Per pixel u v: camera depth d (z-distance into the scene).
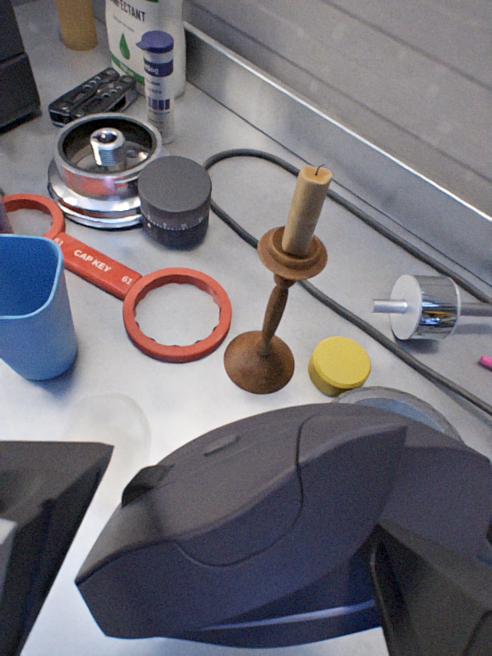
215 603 0.088
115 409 0.341
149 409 0.344
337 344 0.366
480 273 0.445
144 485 0.109
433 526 0.127
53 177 0.437
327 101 0.490
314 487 0.081
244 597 0.086
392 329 0.405
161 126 0.489
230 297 0.407
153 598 0.093
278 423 0.103
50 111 0.494
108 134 0.430
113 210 0.417
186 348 0.361
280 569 0.085
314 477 0.080
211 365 0.369
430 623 0.080
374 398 0.343
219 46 0.515
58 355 0.321
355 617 0.123
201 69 0.549
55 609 0.272
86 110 0.492
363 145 0.454
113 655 0.264
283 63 0.502
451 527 0.128
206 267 0.422
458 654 0.071
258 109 0.522
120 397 0.346
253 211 0.467
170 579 0.090
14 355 0.303
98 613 0.109
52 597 0.275
